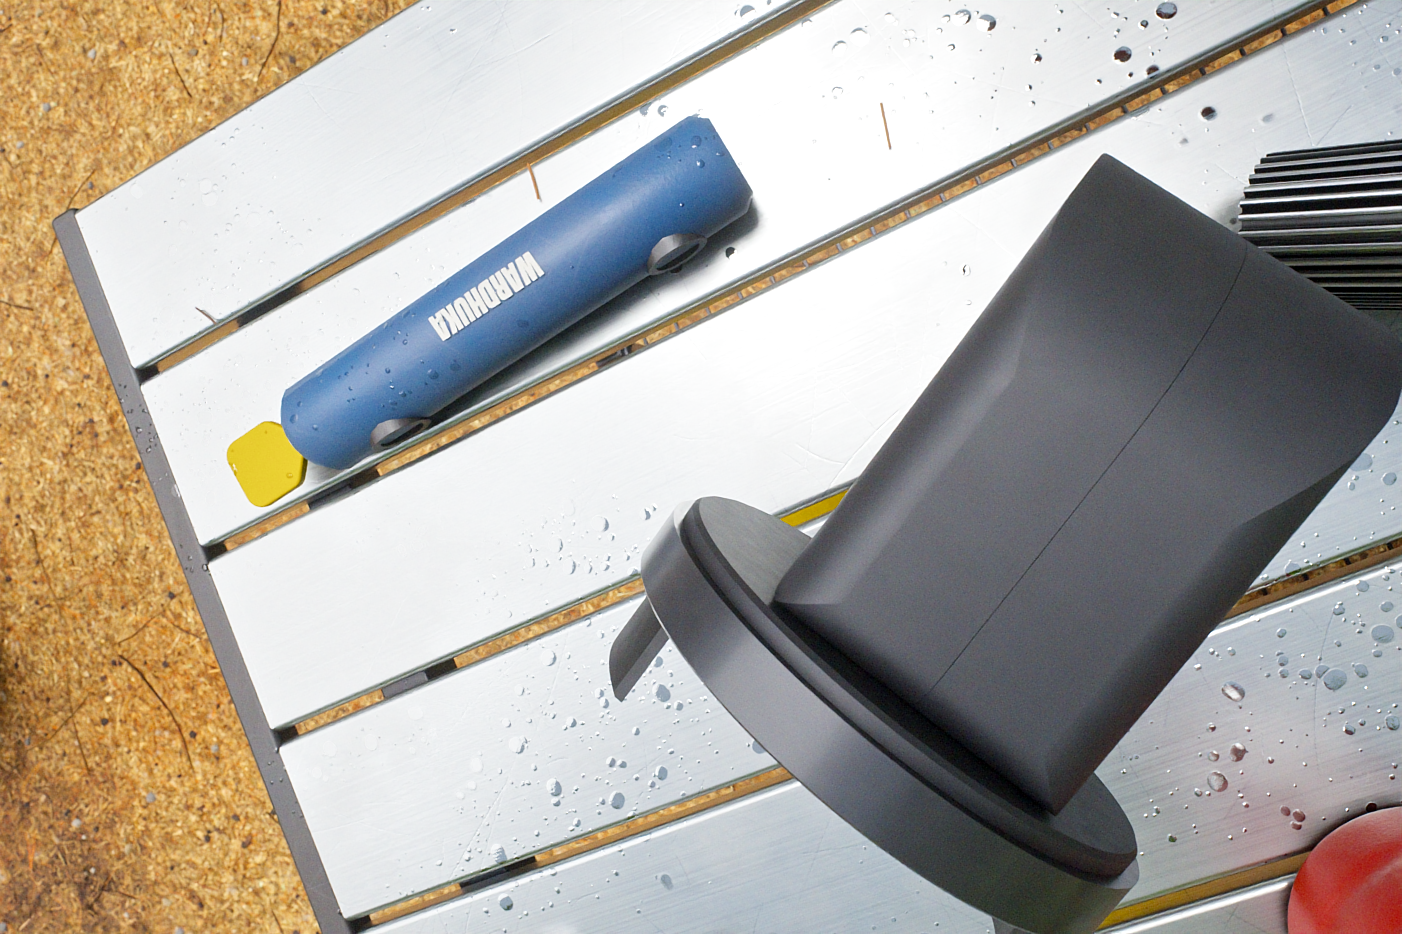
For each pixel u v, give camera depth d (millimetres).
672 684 291
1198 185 255
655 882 293
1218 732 255
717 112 286
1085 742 132
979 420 134
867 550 138
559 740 300
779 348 282
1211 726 256
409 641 312
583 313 278
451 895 315
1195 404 128
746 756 286
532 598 302
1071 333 132
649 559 169
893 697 141
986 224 268
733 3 284
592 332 296
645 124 291
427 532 310
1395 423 245
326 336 318
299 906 1174
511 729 304
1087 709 131
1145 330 131
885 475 139
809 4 284
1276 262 148
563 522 299
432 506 309
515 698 303
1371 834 235
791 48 280
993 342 135
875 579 137
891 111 274
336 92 316
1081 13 261
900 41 273
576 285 265
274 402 323
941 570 135
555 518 299
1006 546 133
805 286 280
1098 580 130
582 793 298
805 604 141
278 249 322
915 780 126
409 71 310
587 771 298
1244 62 252
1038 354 132
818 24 278
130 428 336
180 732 1211
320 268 320
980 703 134
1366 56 245
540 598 301
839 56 277
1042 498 132
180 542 332
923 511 136
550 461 300
